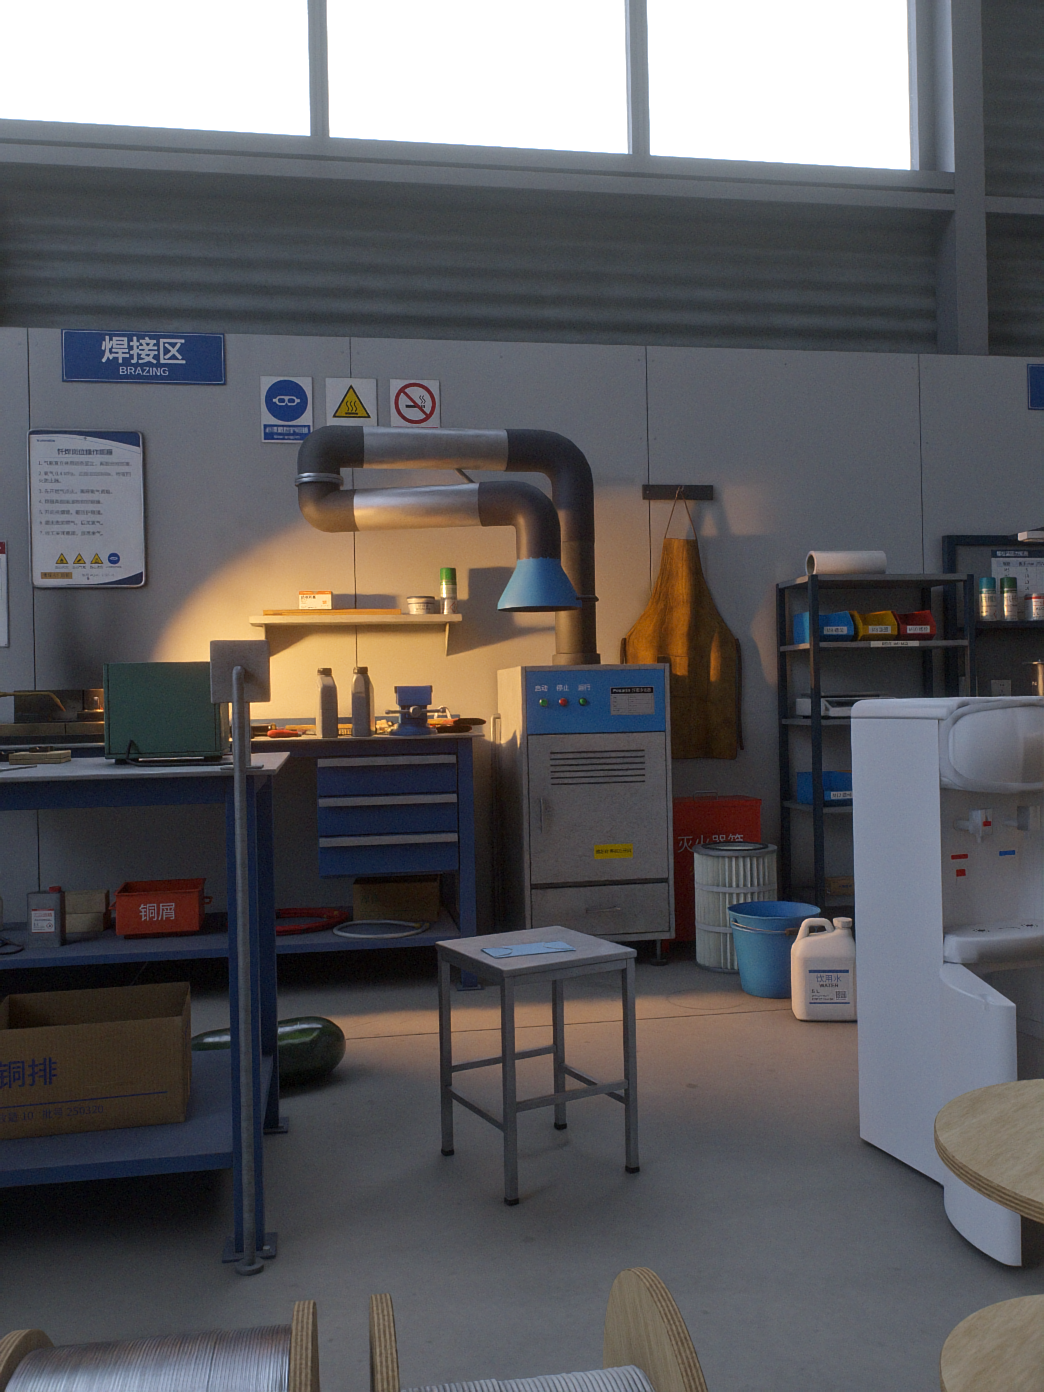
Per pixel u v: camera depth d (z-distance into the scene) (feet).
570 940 7.952
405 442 13.664
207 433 14.503
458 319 15.707
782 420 15.727
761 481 15.674
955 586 15.939
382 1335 3.124
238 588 14.554
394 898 13.366
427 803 12.495
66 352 14.223
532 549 13.059
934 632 14.846
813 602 14.501
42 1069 6.886
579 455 14.114
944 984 6.727
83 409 14.265
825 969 10.990
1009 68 17.118
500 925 15.068
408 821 12.461
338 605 14.753
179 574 14.439
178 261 15.152
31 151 14.276
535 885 13.214
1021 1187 3.322
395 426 14.871
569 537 14.061
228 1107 7.321
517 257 15.913
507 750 14.213
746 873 13.028
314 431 13.586
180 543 14.443
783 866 15.581
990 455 16.219
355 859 12.368
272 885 8.503
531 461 14.015
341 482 13.638
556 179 15.339
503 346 15.114
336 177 14.874
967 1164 3.491
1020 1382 3.703
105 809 14.283
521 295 15.837
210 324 15.243
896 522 15.987
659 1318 3.222
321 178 14.861
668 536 15.460
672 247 16.179
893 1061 7.680
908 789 7.479
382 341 14.861
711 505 15.559
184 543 14.451
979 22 16.322
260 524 14.602
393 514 13.342
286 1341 3.206
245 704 6.558
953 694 15.926
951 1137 3.705
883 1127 7.795
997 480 16.234
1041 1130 3.748
